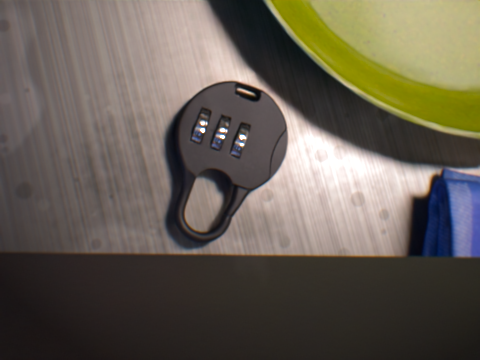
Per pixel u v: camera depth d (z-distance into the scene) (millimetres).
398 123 313
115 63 297
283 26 281
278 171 300
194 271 56
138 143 292
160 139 294
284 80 308
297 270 56
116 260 57
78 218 283
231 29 308
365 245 301
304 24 300
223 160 287
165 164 293
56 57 293
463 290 53
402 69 312
